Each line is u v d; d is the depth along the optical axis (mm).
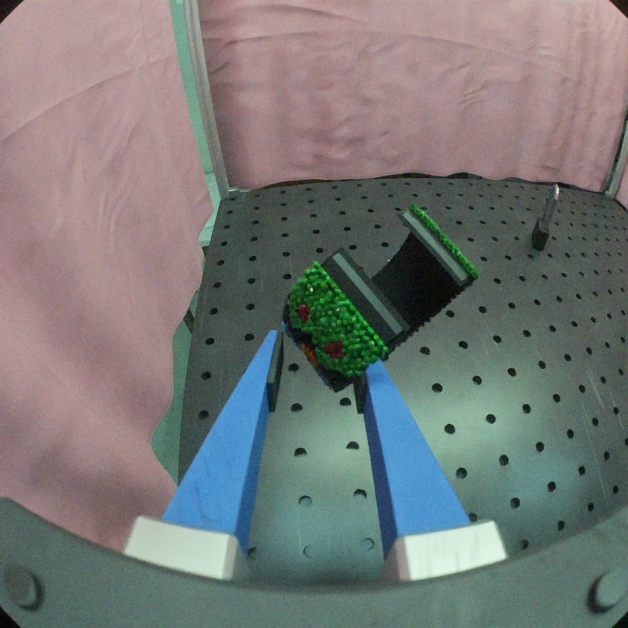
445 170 665
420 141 626
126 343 270
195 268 461
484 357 369
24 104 109
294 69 488
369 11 388
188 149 481
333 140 599
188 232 448
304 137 601
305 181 786
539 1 304
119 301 268
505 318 406
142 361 297
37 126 132
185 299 440
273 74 491
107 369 250
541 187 666
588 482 242
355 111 551
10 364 115
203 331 420
